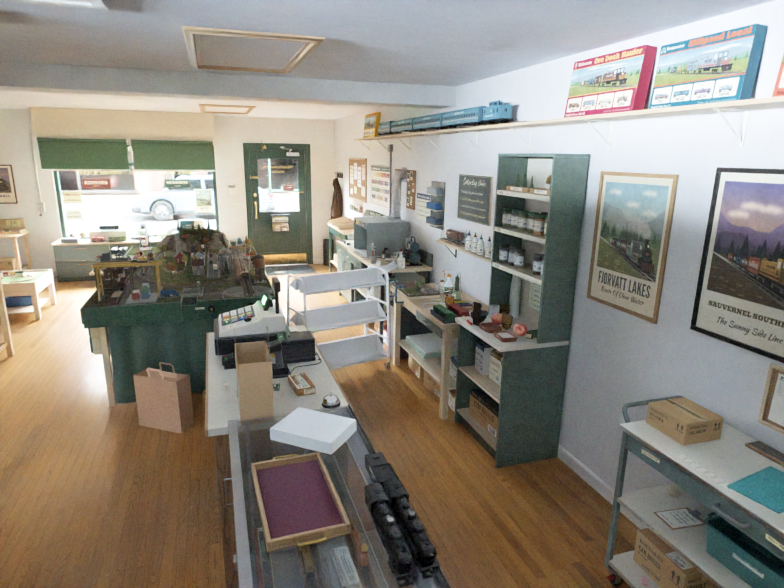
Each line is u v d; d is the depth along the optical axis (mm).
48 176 8673
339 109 7603
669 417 2325
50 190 8730
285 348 2896
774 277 2226
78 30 2858
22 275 6886
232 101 6646
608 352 3226
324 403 2422
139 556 2798
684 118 2600
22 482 3409
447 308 4485
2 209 8595
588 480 3471
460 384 4167
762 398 2303
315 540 1512
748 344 2357
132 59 3731
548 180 3412
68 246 8491
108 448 3813
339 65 3863
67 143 8099
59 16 2567
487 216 4502
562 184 3243
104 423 4163
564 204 3282
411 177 6164
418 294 4769
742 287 2365
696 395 2643
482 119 4166
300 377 2655
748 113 2286
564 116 3291
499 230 3851
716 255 2478
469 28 2695
